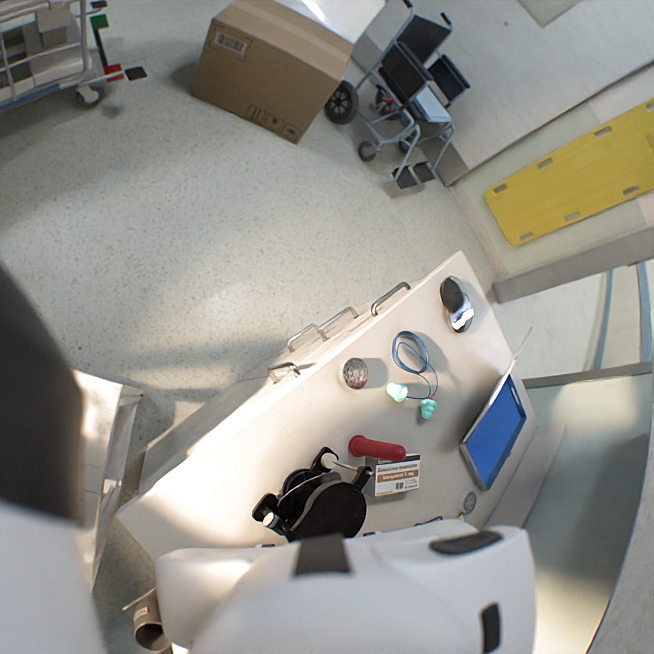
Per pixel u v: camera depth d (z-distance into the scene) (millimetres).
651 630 91
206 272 1342
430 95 1652
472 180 2229
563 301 3248
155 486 353
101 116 1198
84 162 1138
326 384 494
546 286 2012
